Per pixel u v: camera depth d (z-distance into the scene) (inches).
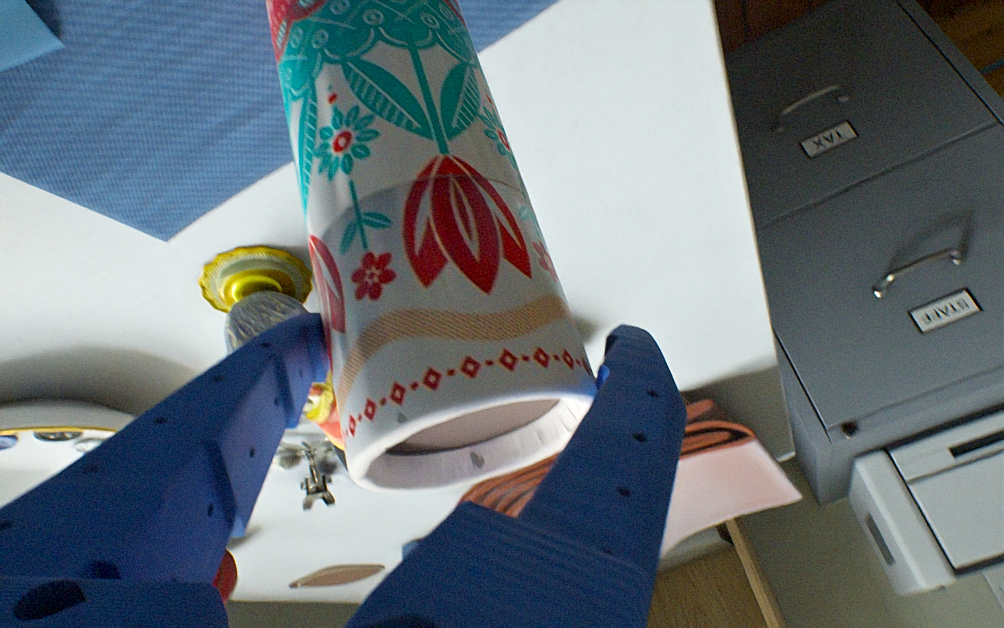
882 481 40.23
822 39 47.14
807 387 39.11
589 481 3.08
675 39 7.77
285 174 7.96
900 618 53.93
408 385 3.57
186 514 3.13
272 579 23.80
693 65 8.19
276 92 6.91
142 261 8.57
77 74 6.21
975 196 39.45
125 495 2.94
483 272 3.86
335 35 4.76
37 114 6.42
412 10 4.90
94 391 10.80
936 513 38.62
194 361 10.82
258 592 24.87
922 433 40.56
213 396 3.61
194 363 10.86
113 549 2.64
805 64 46.92
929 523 38.74
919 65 43.73
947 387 36.41
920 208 40.39
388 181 4.13
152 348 10.22
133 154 7.10
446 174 4.17
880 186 41.79
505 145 4.75
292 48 5.01
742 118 47.25
